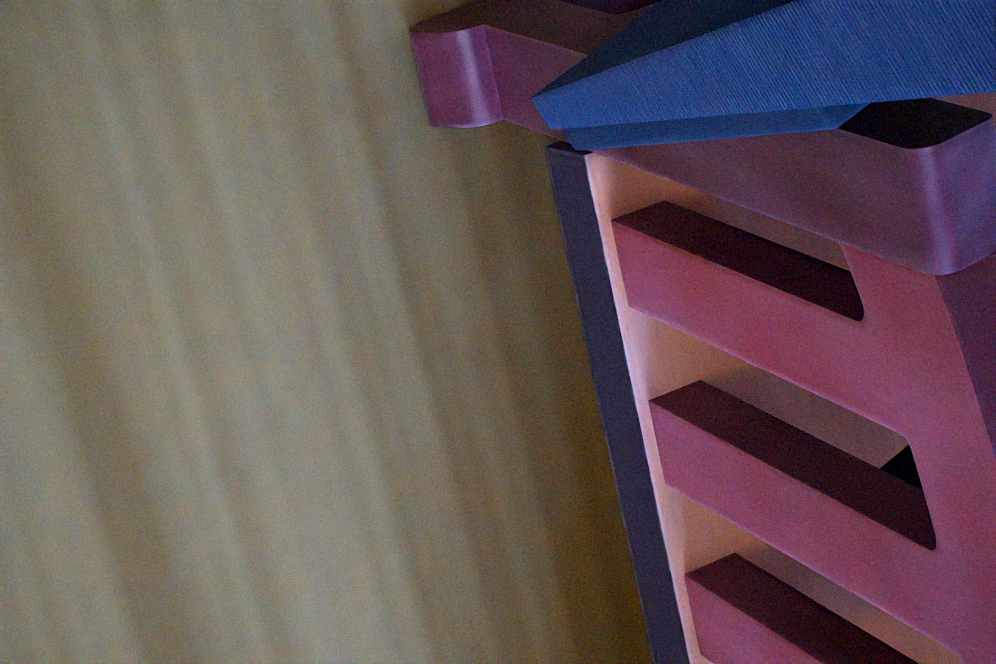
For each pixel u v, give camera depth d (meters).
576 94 0.164
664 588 0.192
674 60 0.149
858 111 0.142
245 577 0.195
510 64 0.192
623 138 0.164
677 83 0.151
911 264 0.147
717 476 0.181
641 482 0.190
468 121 0.196
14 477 0.183
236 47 0.191
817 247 0.192
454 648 0.208
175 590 0.192
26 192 0.182
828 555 0.169
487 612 0.209
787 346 0.165
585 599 0.216
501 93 0.195
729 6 0.148
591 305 0.188
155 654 0.191
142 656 0.190
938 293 0.146
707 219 0.180
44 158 0.182
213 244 0.191
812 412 0.194
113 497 0.188
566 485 0.213
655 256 0.179
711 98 0.149
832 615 0.180
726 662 0.189
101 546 0.188
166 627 0.191
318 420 0.198
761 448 0.175
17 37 0.180
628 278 0.184
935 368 0.149
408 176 0.201
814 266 0.166
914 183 0.145
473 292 0.206
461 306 0.205
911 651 0.202
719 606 0.187
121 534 0.189
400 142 0.200
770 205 0.161
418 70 0.198
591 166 0.183
